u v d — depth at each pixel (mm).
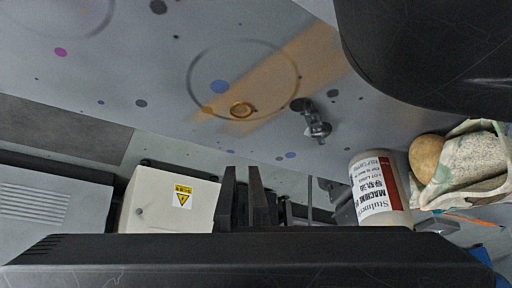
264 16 236
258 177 148
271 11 233
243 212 2022
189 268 72
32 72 274
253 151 361
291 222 2202
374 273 72
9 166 1803
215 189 1987
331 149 359
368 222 1493
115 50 258
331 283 72
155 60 266
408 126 331
